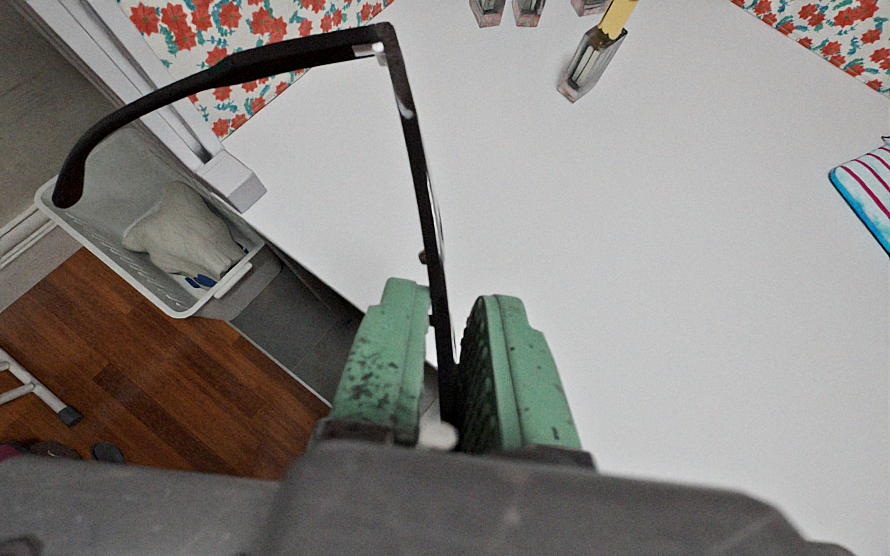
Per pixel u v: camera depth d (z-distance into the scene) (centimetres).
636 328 37.9
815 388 38.2
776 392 37.6
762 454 35.5
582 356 36.3
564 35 49.0
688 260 41.0
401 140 41.2
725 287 40.5
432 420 111.2
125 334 108.4
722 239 42.3
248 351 111.0
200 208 109.6
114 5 21.6
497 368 6.7
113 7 21.7
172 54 29.6
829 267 42.9
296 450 104.7
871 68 51.6
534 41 48.1
